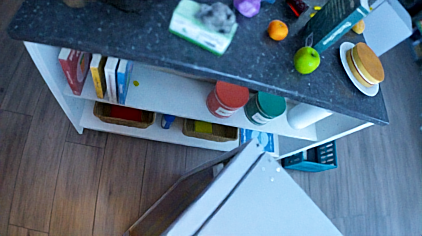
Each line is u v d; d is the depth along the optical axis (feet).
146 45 1.667
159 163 4.316
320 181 5.526
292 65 2.163
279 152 4.656
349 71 2.448
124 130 3.739
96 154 3.943
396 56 10.572
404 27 5.260
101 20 1.604
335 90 2.294
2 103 3.515
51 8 1.482
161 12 1.829
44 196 3.342
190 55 1.774
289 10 2.518
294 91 2.045
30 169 3.390
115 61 2.047
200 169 3.012
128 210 3.813
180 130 4.097
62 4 1.527
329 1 2.103
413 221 6.585
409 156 7.728
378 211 5.995
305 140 3.945
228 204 1.653
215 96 2.836
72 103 2.936
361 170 6.257
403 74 10.141
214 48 1.818
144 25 1.724
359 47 2.403
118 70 2.046
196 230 1.553
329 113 2.911
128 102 2.763
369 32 6.132
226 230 1.577
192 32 1.729
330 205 5.389
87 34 1.524
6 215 2.953
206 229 1.533
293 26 2.419
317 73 2.272
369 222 5.708
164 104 2.925
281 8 2.470
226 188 1.692
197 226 1.519
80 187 3.641
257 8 2.146
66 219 3.360
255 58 2.010
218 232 1.553
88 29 1.540
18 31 1.328
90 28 1.548
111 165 3.979
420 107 9.806
